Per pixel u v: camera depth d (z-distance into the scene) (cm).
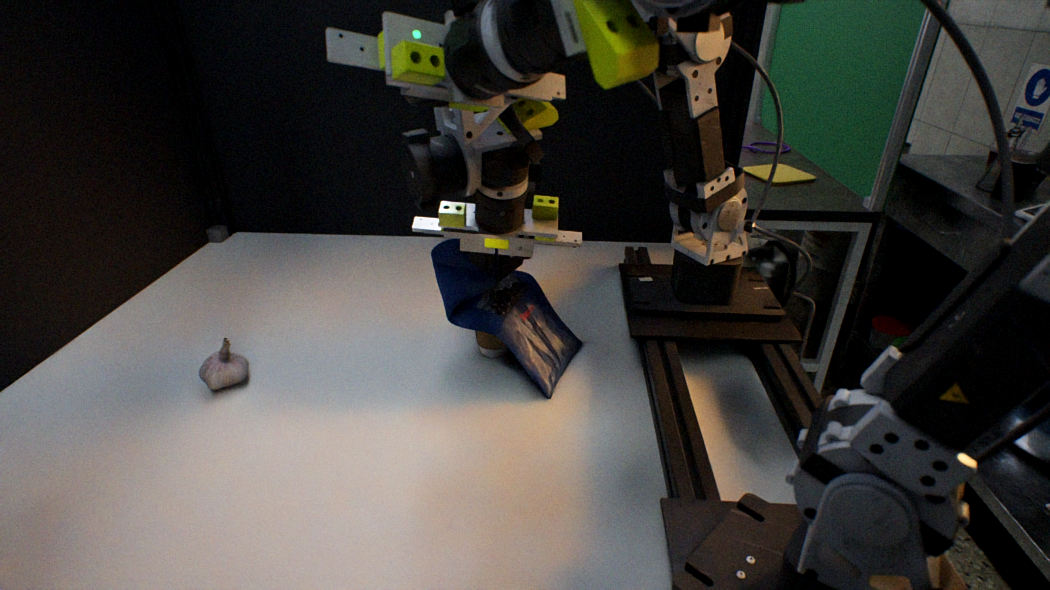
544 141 108.4
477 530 55.2
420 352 81.8
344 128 109.4
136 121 95.5
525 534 54.8
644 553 53.0
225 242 116.1
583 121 106.2
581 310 92.5
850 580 35.7
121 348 82.3
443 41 40.7
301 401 72.1
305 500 58.3
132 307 92.7
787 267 225.8
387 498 58.6
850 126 186.5
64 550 53.0
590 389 74.5
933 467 30.1
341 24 100.7
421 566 51.7
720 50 65.1
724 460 63.4
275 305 93.5
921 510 32.1
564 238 69.6
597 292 97.9
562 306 93.6
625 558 52.5
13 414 69.7
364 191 115.2
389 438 66.3
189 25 102.2
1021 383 26.5
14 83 74.2
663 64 63.8
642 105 104.3
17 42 74.5
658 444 64.8
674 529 49.8
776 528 48.7
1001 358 26.6
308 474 61.4
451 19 41.1
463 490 59.5
